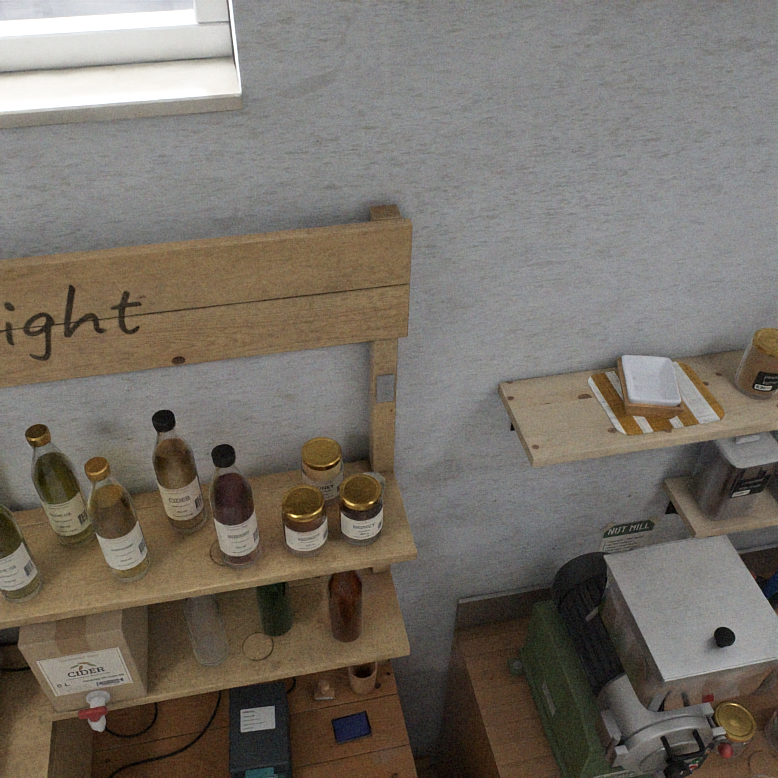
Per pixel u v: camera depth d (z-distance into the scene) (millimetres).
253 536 1283
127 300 1090
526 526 1778
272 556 1339
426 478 1594
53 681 1398
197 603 1640
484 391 1457
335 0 951
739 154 1217
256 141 1050
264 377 1329
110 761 1802
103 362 1152
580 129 1133
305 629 1598
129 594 1285
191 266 1074
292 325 1176
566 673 1652
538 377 1456
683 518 1695
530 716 1842
